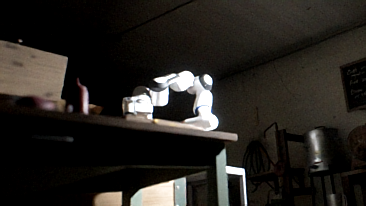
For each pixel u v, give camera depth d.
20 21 3.195
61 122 1.040
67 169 1.099
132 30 3.482
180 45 3.848
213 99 4.685
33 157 0.995
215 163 1.487
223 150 1.538
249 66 4.501
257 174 3.643
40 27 3.297
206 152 1.470
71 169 1.107
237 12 3.407
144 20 3.352
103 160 1.131
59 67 1.727
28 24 3.242
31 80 1.646
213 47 3.979
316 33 4.008
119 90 4.736
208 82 2.681
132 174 1.700
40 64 1.672
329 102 3.903
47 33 3.390
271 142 4.166
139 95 2.255
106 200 1.717
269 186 4.079
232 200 4.277
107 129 1.155
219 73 4.650
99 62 3.985
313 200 3.334
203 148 1.462
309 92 4.041
